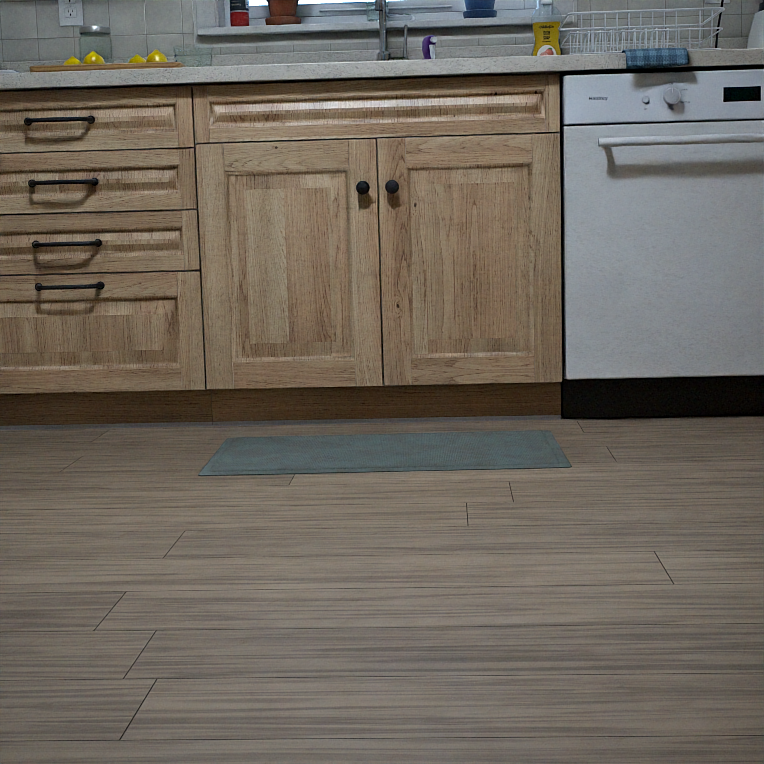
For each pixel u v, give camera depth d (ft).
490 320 10.597
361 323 10.645
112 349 10.774
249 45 12.309
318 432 10.582
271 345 10.714
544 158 10.392
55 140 10.551
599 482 8.408
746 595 5.935
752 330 10.442
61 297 10.730
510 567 6.499
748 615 5.651
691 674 4.968
